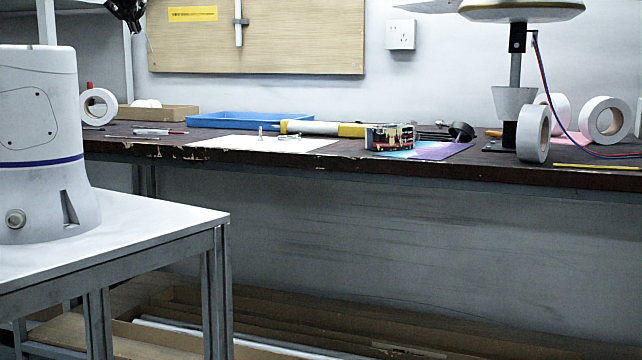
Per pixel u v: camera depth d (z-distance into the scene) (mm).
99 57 2246
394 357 1517
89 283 817
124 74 2217
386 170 1166
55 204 883
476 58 1737
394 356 1517
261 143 1379
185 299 1952
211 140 1429
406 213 1901
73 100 909
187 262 2262
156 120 1872
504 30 1694
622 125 1372
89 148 1438
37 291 754
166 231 926
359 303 1941
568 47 1640
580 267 1731
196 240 980
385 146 1250
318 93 1941
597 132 1368
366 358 1522
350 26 1841
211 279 1035
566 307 1766
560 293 1766
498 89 1243
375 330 1713
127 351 1614
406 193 1889
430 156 1181
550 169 1055
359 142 1404
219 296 1039
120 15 1590
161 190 2248
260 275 2149
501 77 1720
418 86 1814
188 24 2055
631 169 1039
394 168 1159
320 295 2071
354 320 1733
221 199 2154
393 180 1185
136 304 1927
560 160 1152
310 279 2075
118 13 1588
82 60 2279
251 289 2057
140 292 2027
